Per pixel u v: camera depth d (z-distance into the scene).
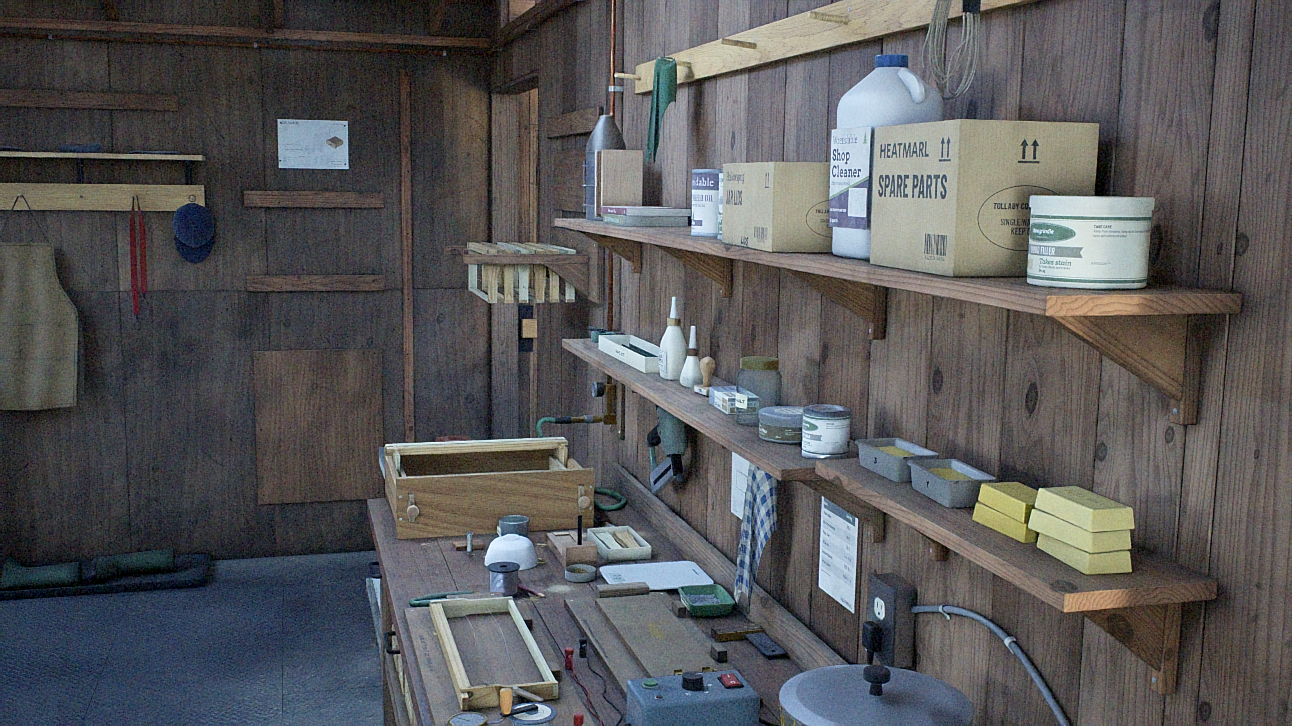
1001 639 1.678
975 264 1.388
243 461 5.685
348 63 5.560
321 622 4.944
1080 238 1.242
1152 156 1.360
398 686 3.148
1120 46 1.408
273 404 5.676
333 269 5.671
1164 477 1.355
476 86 5.725
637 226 2.811
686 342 2.983
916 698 1.581
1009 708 1.663
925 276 1.400
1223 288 1.262
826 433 1.936
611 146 3.163
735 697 1.937
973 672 1.750
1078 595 1.232
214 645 4.685
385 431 5.840
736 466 2.663
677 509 3.089
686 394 2.530
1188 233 1.309
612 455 3.707
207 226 5.403
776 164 1.817
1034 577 1.279
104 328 5.446
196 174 5.456
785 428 2.059
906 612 1.900
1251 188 1.222
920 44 1.849
